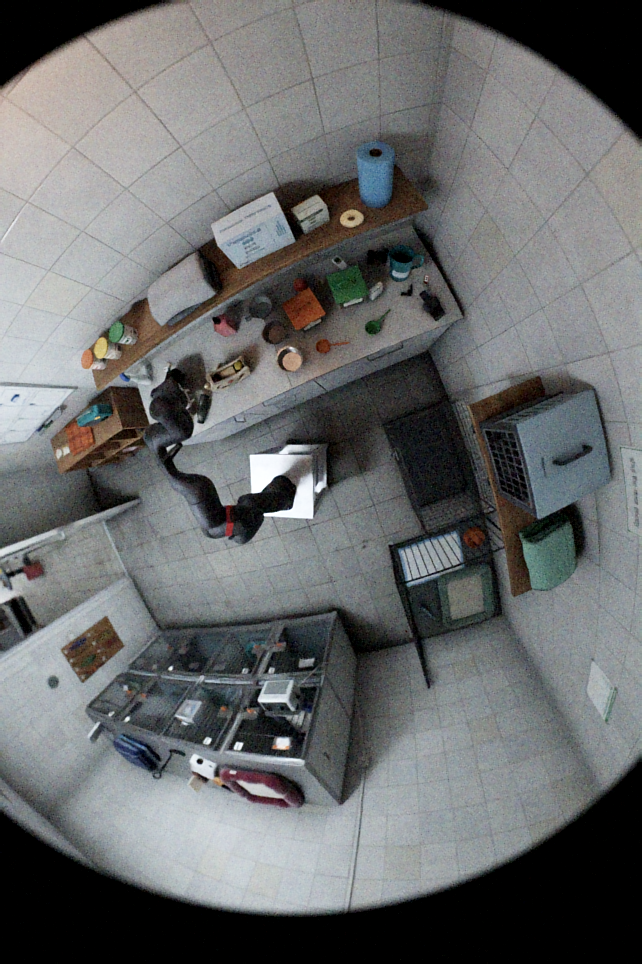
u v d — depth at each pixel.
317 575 2.432
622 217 0.232
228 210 0.762
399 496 2.170
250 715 1.368
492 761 0.861
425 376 2.012
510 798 0.589
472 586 2.015
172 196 0.614
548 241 0.468
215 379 1.367
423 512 2.133
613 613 0.555
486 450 0.879
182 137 0.435
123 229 0.646
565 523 0.726
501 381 1.100
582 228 0.343
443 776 0.921
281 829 0.850
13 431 1.407
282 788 0.915
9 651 1.431
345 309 1.266
